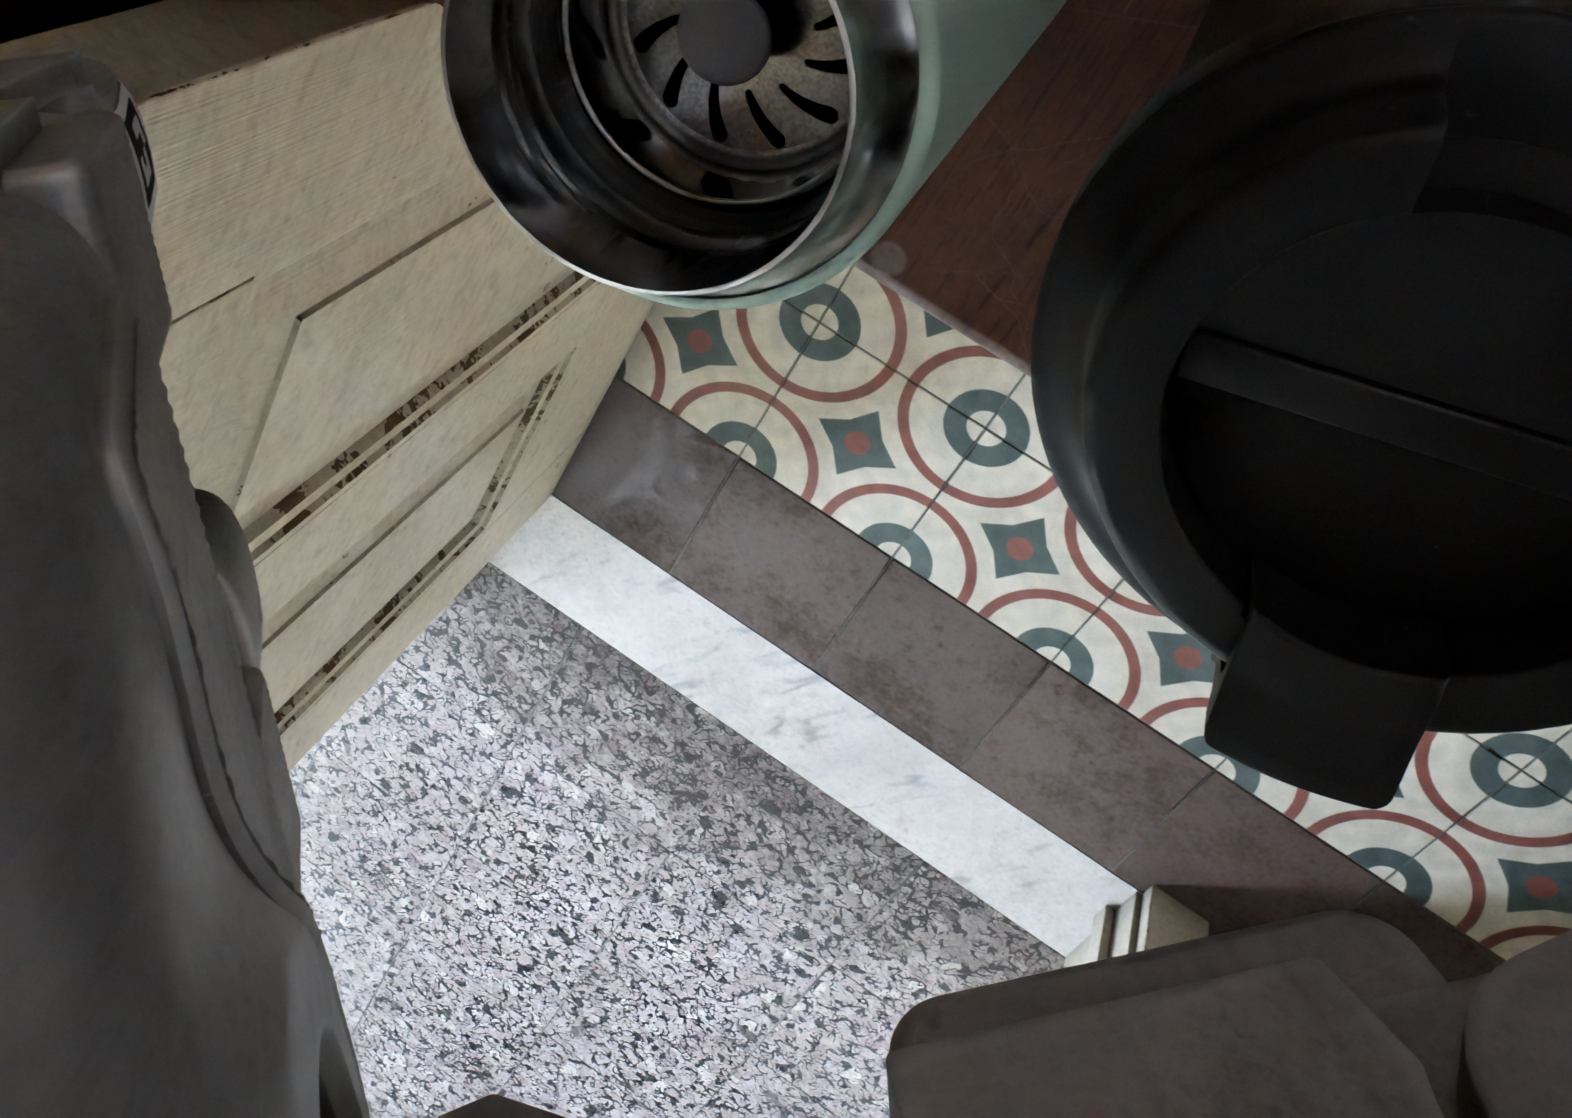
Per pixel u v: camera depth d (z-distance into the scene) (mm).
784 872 1695
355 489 837
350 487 826
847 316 1357
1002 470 1361
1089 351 154
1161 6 305
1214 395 155
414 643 1782
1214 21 234
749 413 1446
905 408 1374
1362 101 138
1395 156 130
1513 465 142
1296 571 160
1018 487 1361
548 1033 2006
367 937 2081
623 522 1570
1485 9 135
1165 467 154
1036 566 1389
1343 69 141
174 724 52
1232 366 149
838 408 1403
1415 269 138
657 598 1596
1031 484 1355
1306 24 146
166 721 50
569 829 1812
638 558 1582
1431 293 139
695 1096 1935
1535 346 137
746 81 203
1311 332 145
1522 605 151
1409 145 129
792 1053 1822
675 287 186
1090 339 156
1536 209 137
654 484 1531
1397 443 146
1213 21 236
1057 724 1456
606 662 1667
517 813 1839
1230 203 137
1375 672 148
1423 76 137
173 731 51
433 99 587
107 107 136
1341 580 158
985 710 1484
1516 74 136
